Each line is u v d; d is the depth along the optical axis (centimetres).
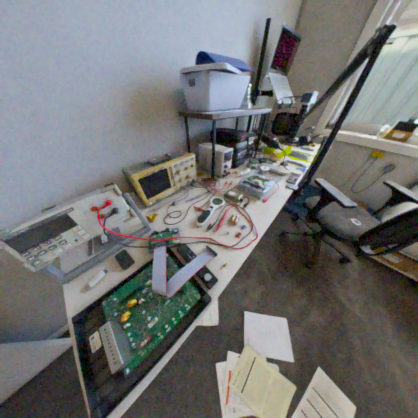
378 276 88.9
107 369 18.5
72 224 24.0
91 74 32.2
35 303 50.1
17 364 44.4
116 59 34.1
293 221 134.7
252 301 82.6
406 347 58.7
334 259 101.6
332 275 92.3
